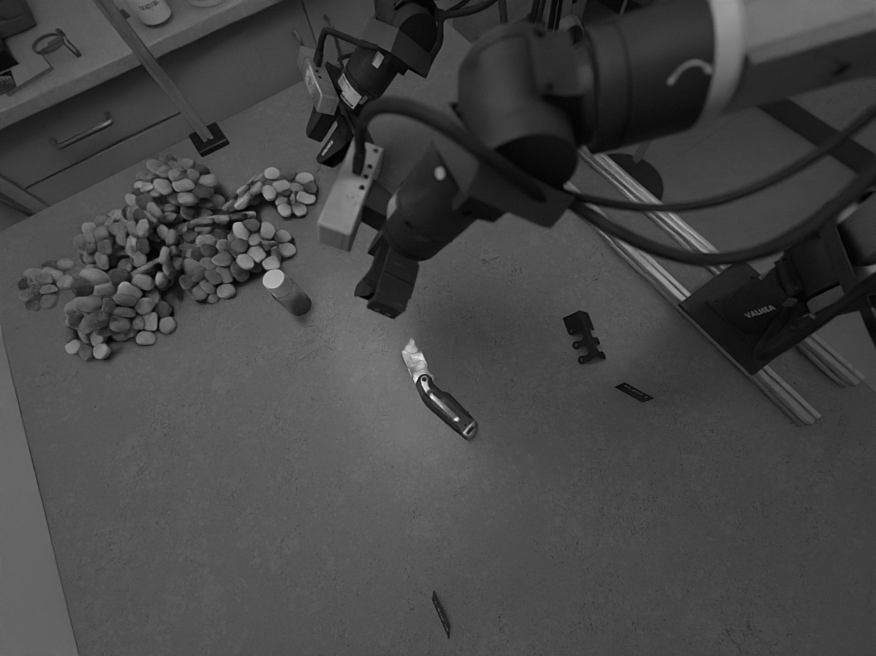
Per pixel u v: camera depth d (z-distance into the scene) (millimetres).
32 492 486
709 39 150
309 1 957
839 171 1660
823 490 444
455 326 545
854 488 442
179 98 616
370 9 1056
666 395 493
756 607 407
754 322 463
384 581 436
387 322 553
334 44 1073
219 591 442
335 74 526
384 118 704
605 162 611
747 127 1779
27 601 414
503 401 502
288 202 624
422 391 492
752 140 1750
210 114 1027
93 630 435
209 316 574
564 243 585
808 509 437
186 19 838
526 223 602
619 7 2098
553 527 446
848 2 145
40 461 509
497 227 602
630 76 159
